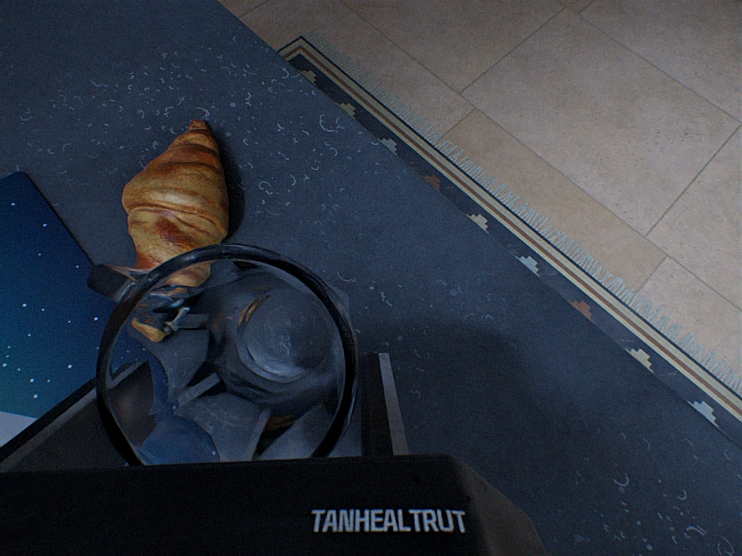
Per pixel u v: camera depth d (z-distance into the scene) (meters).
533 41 1.471
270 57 0.348
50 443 0.088
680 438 0.259
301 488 0.059
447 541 0.052
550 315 0.282
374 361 0.122
